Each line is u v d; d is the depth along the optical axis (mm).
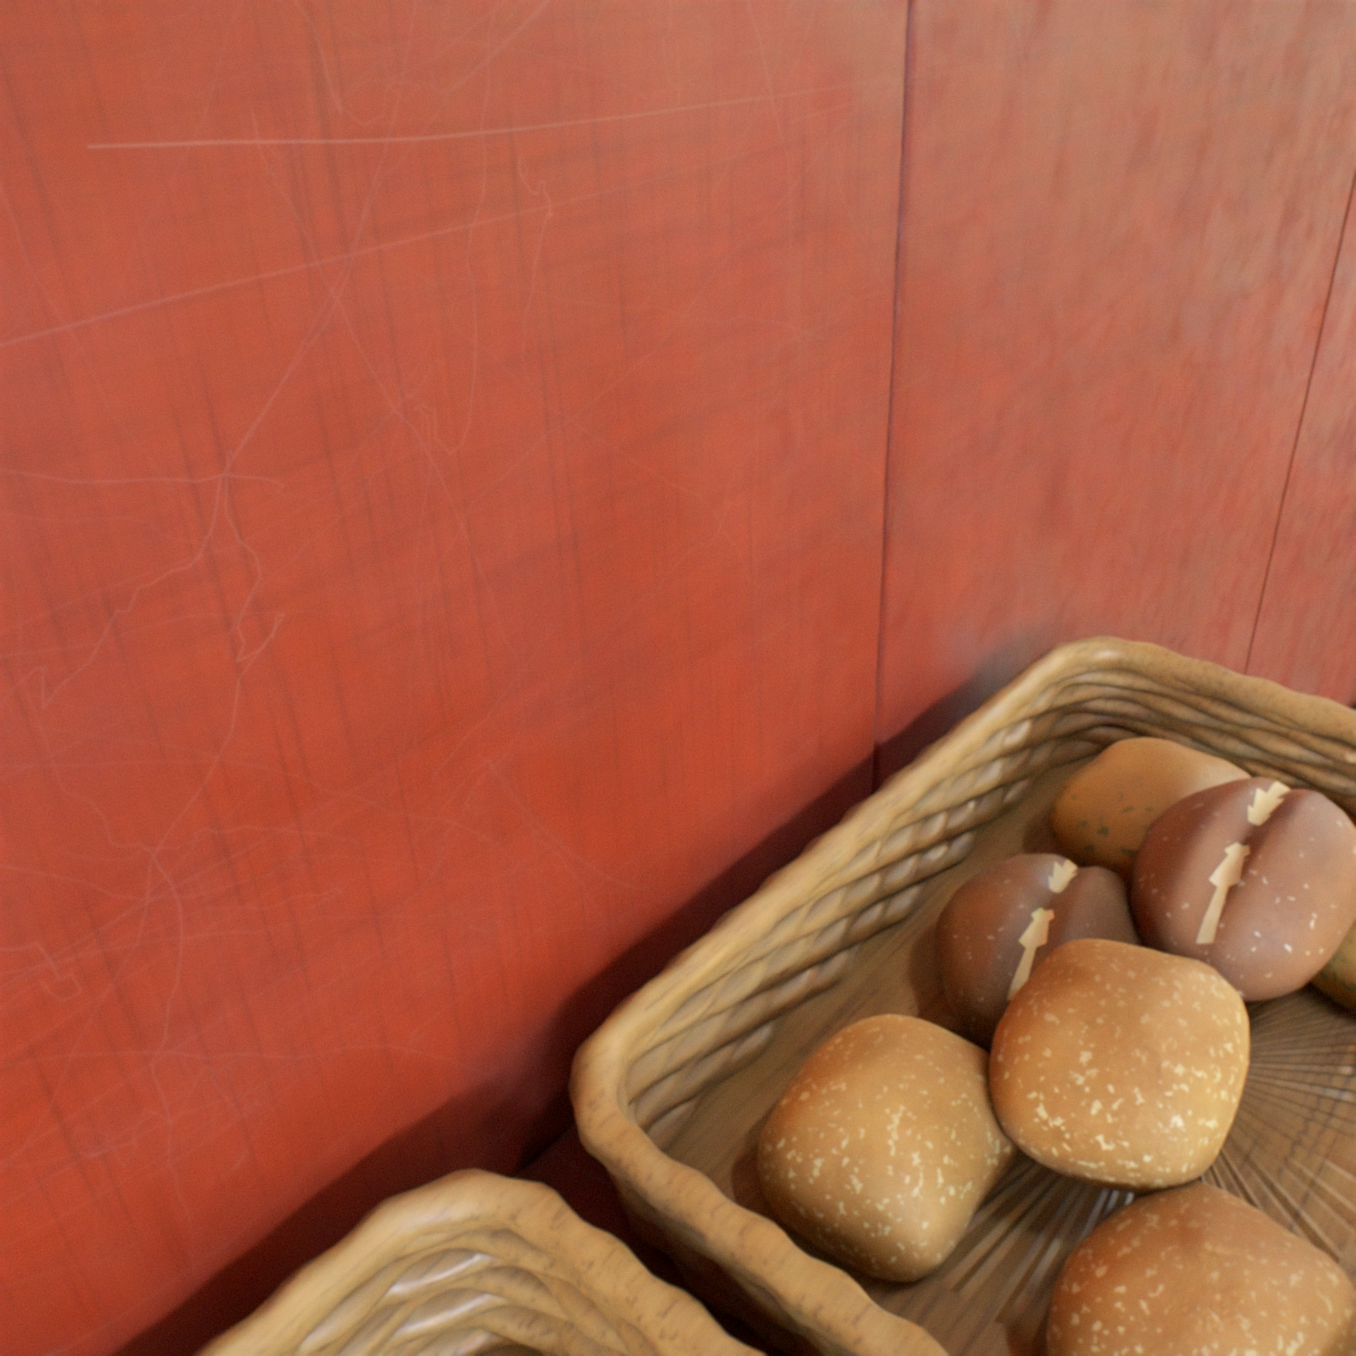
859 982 475
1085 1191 395
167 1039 291
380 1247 327
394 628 304
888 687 513
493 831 355
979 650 570
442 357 289
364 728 307
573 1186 408
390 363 279
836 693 481
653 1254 387
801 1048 448
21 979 258
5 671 235
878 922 489
